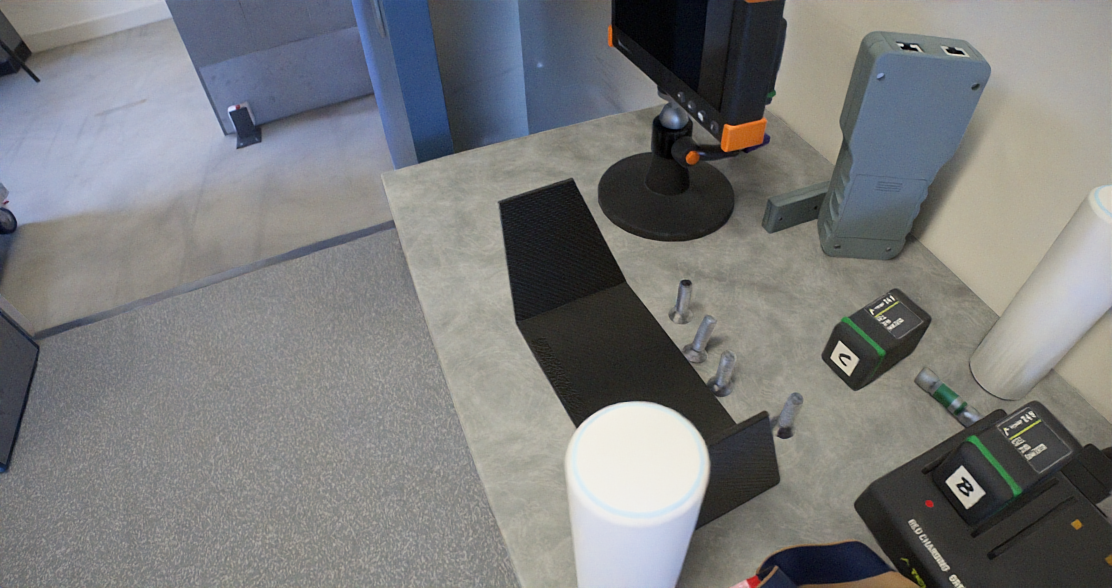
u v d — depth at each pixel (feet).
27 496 3.866
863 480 1.153
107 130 7.545
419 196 1.824
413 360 4.673
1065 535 0.932
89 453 4.115
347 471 4.033
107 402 4.439
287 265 5.459
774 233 1.661
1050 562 0.904
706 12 1.189
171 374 4.626
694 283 1.541
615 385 1.325
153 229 5.945
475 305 1.516
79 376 4.625
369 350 4.752
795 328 1.429
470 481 3.973
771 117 2.076
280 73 6.863
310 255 5.539
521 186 1.837
